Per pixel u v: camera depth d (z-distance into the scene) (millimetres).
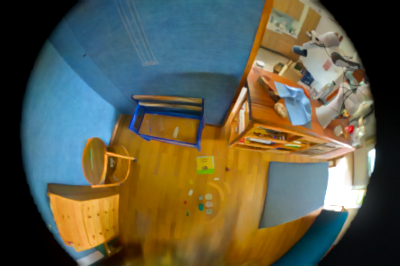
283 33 1317
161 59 514
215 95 786
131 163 1249
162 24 295
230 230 904
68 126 559
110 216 800
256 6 149
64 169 464
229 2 169
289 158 1148
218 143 1291
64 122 495
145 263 627
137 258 659
